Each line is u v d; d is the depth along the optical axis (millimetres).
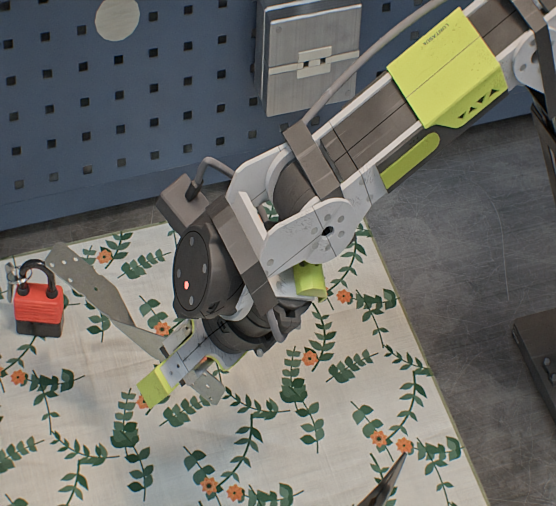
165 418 1529
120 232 1690
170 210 1318
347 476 1495
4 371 1556
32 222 1661
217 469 1493
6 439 1502
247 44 1623
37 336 1588
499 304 1652
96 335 1593
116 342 1589
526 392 1576
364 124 1254
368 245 1697
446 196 1755
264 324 1298
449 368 1591
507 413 1557
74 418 1523
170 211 1319
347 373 1578
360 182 1233
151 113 1632
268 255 1224
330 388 1565
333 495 1480
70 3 1521
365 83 1709
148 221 1704
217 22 1594
